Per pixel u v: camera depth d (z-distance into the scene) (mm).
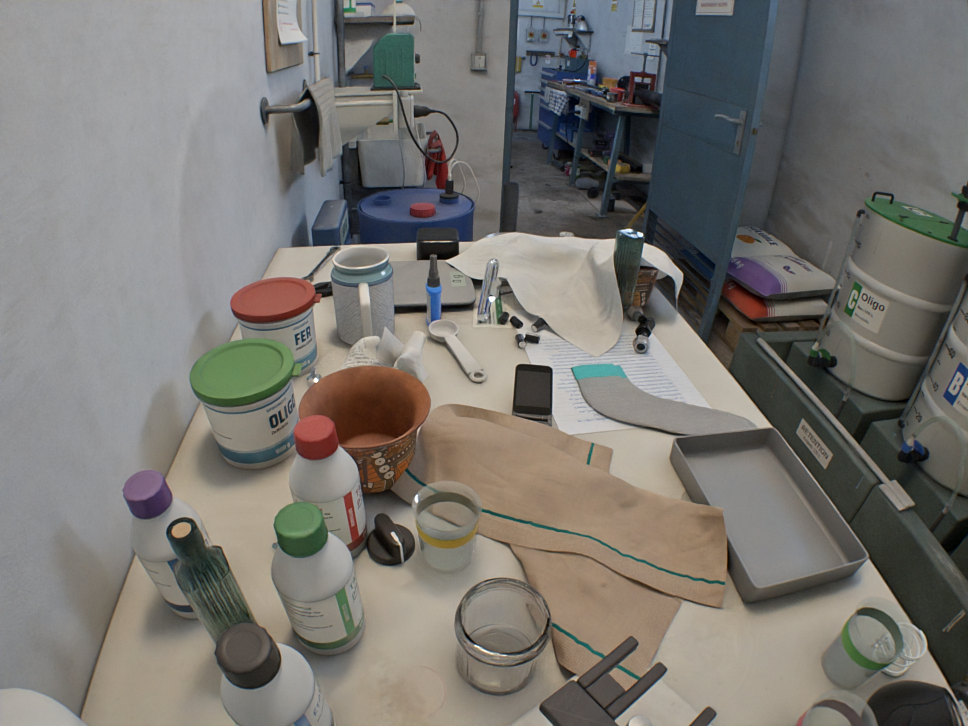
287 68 1099
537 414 618
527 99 7157
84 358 383
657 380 697
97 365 403
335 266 699
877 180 2027
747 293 2371
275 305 639
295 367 534
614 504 491
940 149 1637
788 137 2635
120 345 444
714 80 2007
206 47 620
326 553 331
